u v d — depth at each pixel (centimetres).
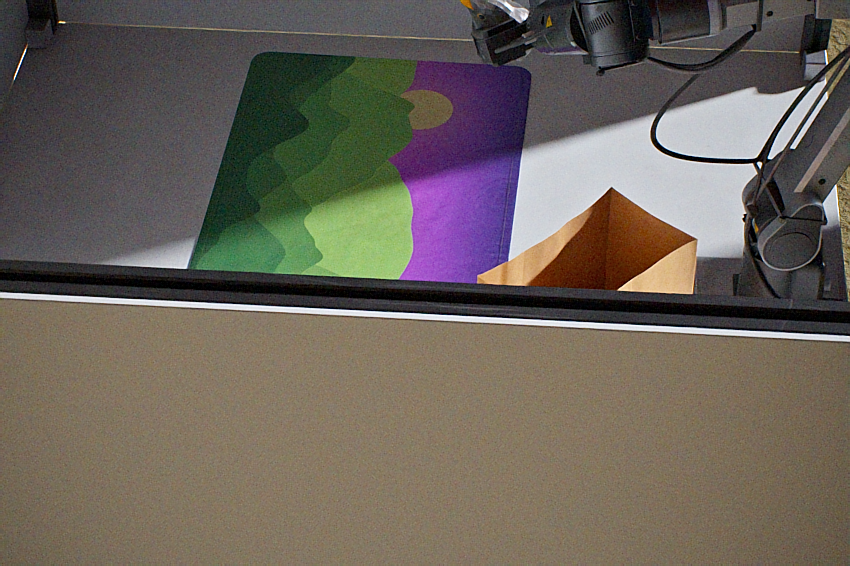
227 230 230.5
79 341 120.9
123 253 228.0
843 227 356.7
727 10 188.1
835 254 226.2
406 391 121.3
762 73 251.6
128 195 235.6
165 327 119.5
